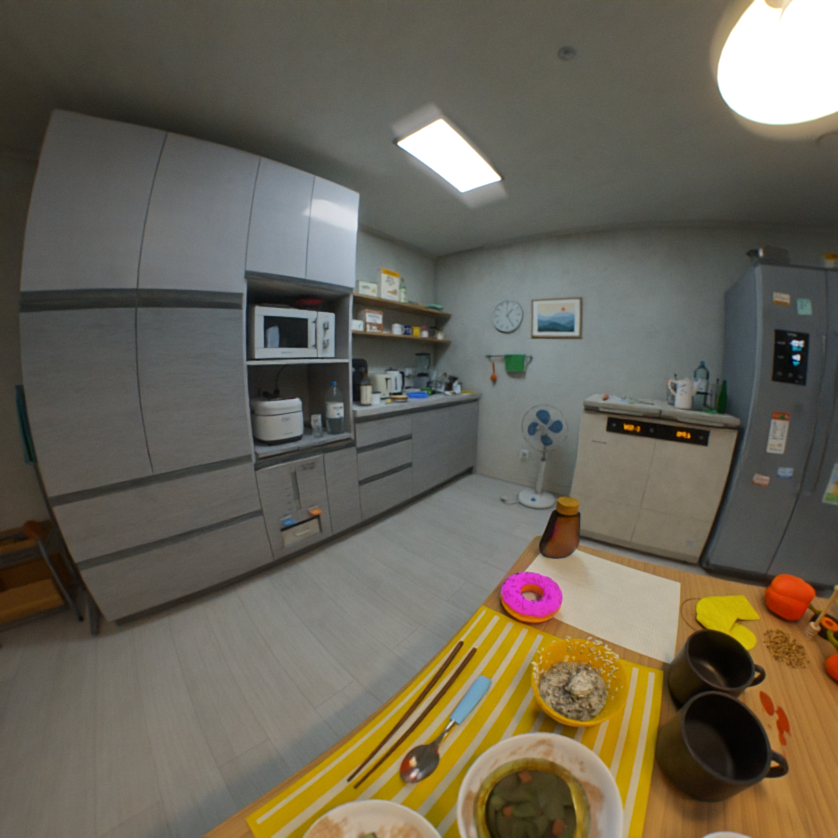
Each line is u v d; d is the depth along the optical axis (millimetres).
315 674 771
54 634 453
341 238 1355
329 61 547
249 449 1157
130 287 667
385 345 2482
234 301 1009
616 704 182
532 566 498
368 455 1743
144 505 793
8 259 414
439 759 167
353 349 2220
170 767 283
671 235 1455
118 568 679
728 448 1049
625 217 1551
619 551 1476
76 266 486
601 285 1887
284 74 563
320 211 1221
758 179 671
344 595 1218
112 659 514
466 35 464
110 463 686
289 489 1338
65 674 352
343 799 120
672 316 1590
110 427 683
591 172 1161
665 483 1295
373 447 1784
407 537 1761
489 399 2698
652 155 871
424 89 731
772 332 775
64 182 351
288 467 1325
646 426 1341
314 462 1444
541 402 2370
